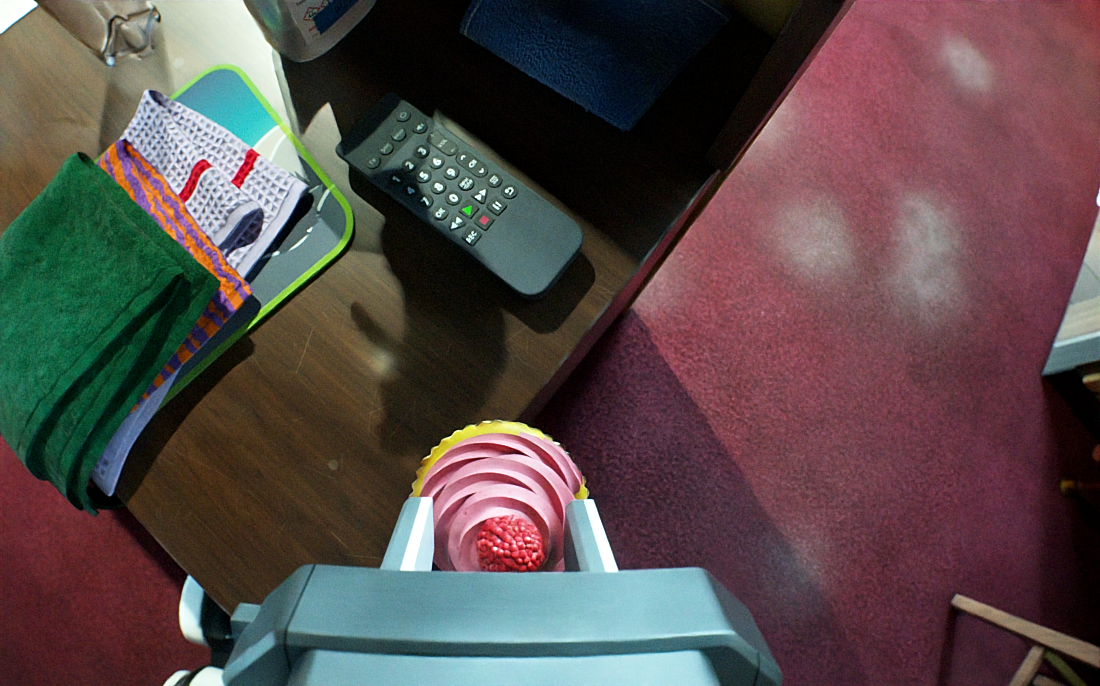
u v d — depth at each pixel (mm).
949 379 1340
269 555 342
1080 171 1507
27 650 1085
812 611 1212
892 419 1313
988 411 1328
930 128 1491
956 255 1412
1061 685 1084
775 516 1255
